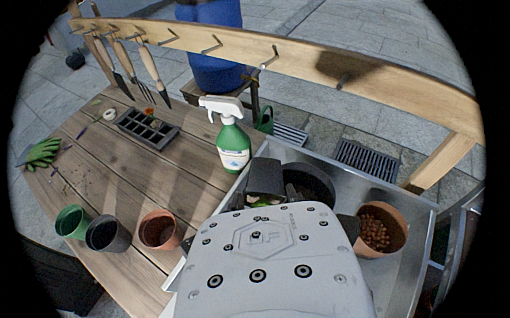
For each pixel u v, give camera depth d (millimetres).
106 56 692
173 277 404
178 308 88
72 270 1049
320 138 1790
